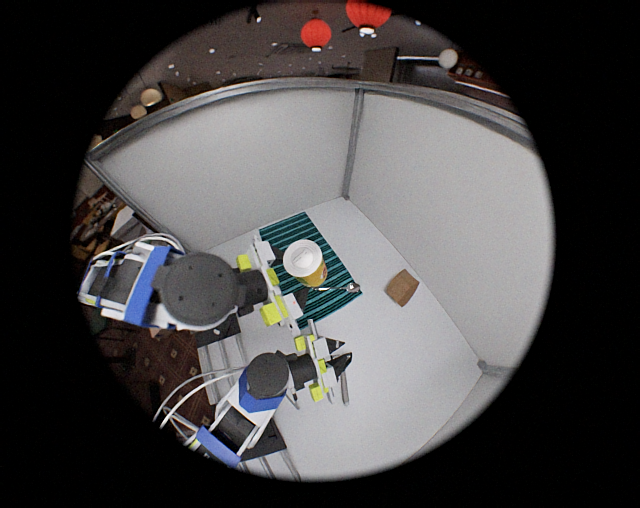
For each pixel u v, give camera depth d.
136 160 0.266
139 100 2.513
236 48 1.339
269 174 0.589
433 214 0.427
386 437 0.239
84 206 1.666
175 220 0.495
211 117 0.318
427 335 0.435
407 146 0.405
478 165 0.235
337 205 0.889
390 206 0.617
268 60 2.373
